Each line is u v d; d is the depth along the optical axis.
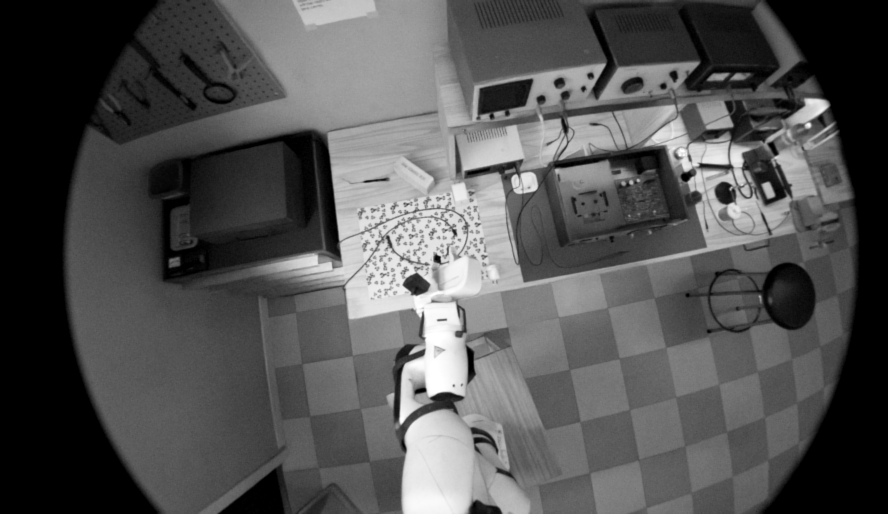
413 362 0.739
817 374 1.938
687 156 1.220
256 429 1.653
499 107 0.788
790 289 1.419
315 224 1.152
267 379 1.864
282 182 1.024
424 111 1.249
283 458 1.810
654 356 1.971
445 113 0.840
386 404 1.925
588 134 1.233
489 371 1.108
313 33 0.809
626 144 1.223
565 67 0.698
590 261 1.152
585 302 2.024
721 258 2.072
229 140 1.163
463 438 0.525
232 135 1.140
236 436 1.485
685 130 1.240
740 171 1.215
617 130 1.237
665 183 1.150
